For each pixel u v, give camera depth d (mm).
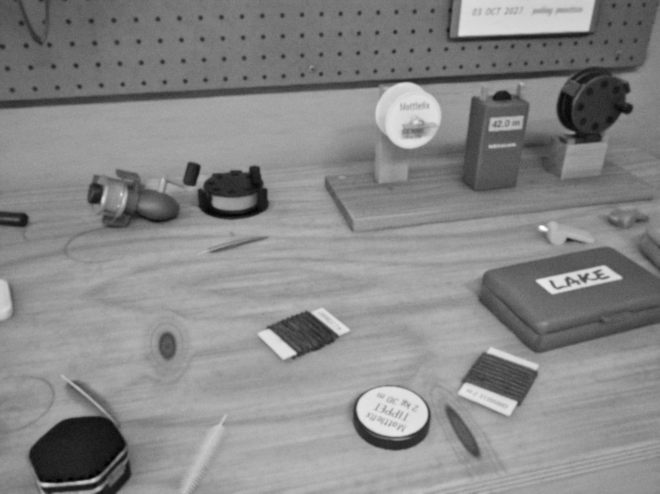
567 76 999
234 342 577
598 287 601
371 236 754
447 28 888
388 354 565
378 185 838
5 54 762
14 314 608
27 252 709
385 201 796
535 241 750
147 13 781
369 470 453
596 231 775
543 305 574
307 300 636
